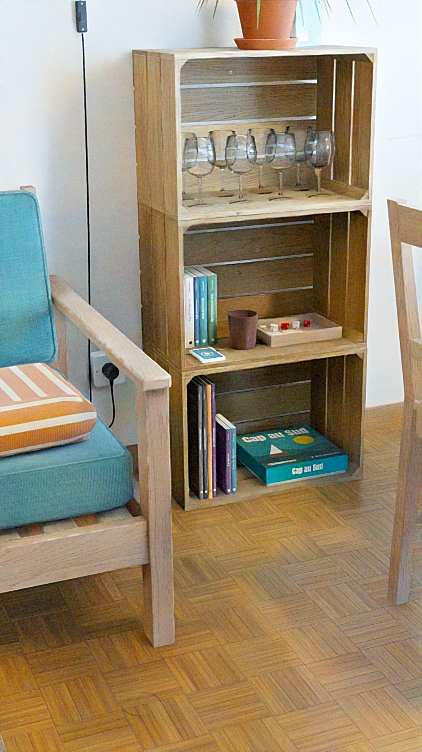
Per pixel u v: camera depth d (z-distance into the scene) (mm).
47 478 1960
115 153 2651
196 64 2647
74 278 2706
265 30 2456
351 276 2739
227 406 2963
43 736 1860
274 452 2857
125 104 2624
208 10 2632
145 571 2091
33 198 2444
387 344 3114
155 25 2595
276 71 2729
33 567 1969
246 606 2251
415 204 3010
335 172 2746
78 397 2023
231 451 2703
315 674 2021
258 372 2968
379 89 2864
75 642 2132
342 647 2104
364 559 2435
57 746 1835
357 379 2781
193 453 2708
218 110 2702
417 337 2068
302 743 1834
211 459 2685
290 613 2223
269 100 2745
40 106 2551
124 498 2032
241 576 2369
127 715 1912
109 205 2684
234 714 1911
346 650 2095
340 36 2779
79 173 2632
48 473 1960
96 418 2026
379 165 2932
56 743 1842
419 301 3111
